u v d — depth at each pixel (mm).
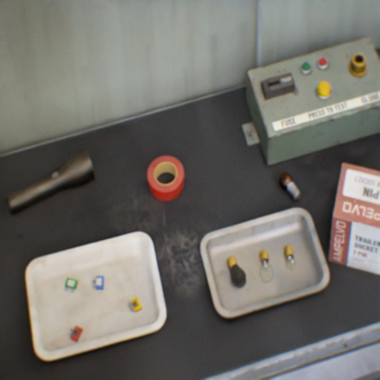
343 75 1828
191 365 1609
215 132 1851
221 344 1627
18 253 1730
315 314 1649
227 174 1801
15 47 1729
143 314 1655
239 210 1760
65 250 1730
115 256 1711
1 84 1769
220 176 1799
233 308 1655
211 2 1790
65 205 1778
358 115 1791
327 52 1858
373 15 1919
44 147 1846
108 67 1813
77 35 1751
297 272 1687
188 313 1658
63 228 1753
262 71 1839
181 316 1656
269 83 1804
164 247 1726
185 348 1625
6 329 1654
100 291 1680
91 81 1822
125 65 1822
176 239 1734
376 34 1951
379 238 1630
